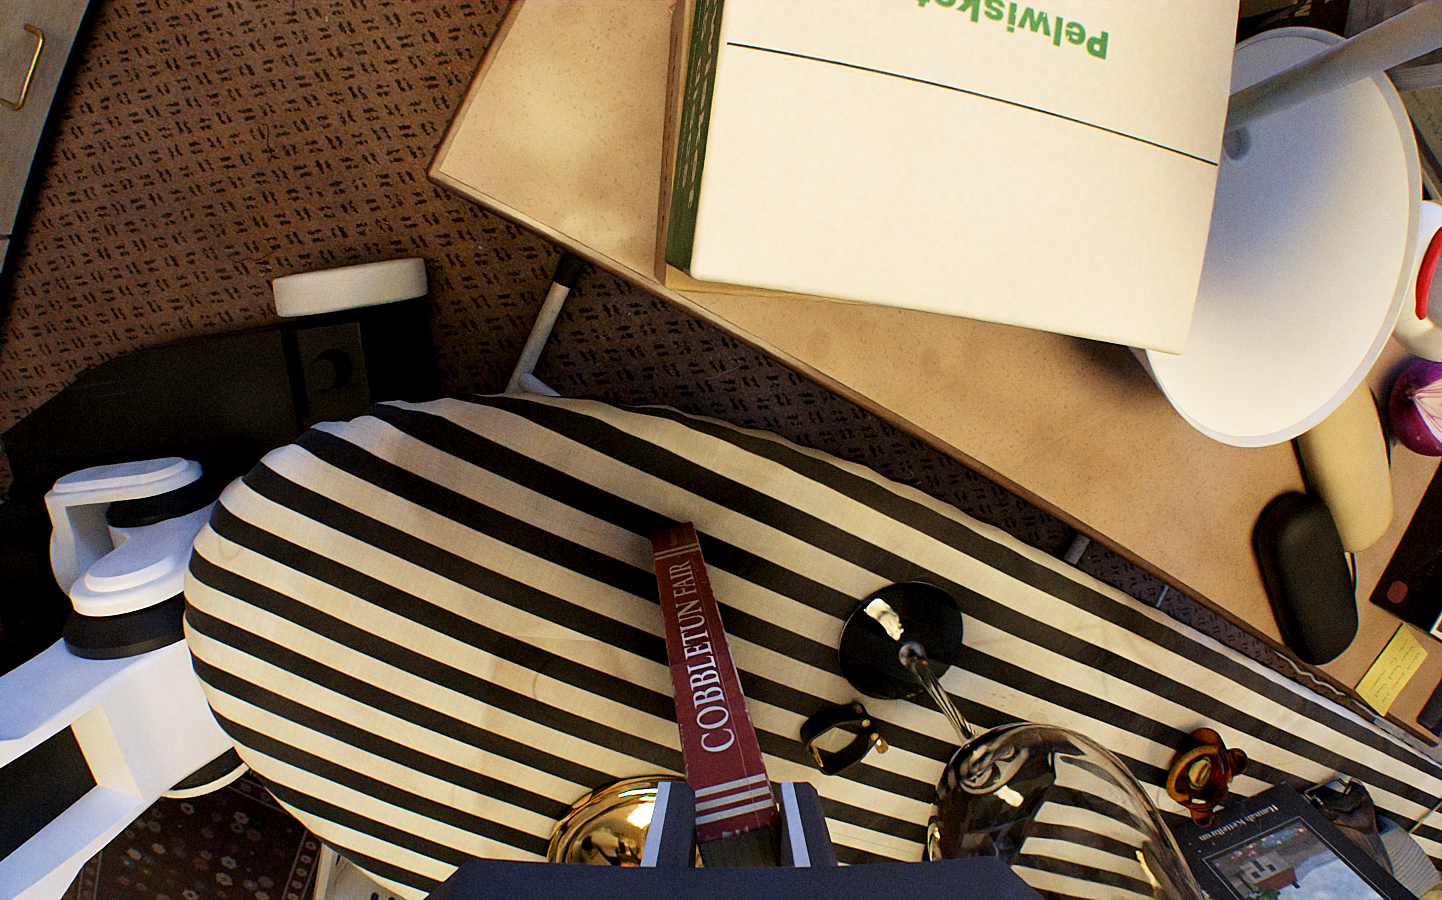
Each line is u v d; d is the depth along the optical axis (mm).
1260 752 470
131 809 448
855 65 195
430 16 954
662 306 1104
